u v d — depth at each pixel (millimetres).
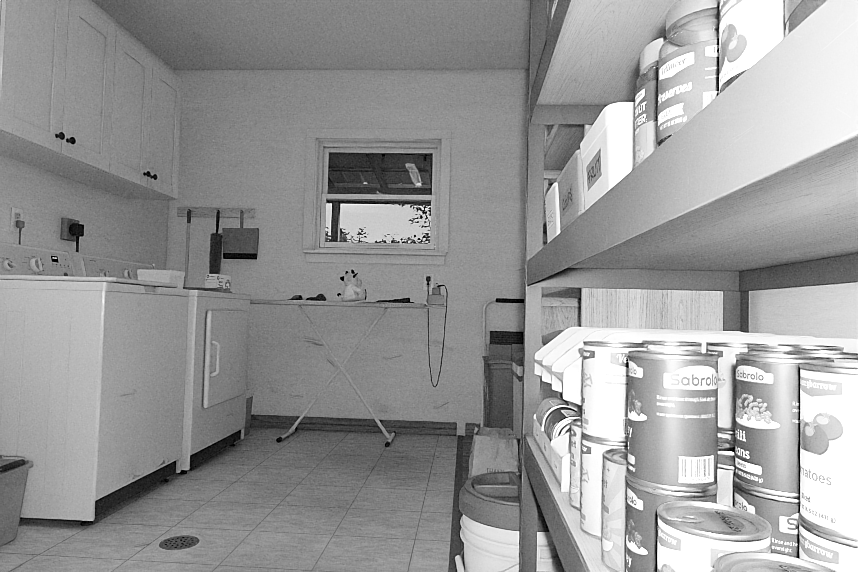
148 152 3388
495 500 1382
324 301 3725
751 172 270
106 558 1947
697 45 433
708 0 436
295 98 4241
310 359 4152
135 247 3853
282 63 4145
